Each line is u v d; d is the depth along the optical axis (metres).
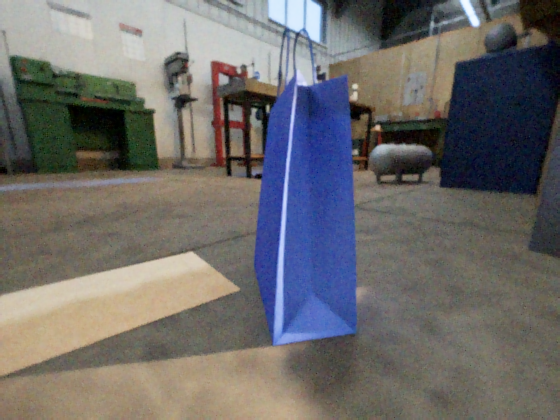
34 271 0.513
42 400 0.245
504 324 0.359
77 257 0.583
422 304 0.407
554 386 0.263
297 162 0.286
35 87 2.822
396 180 2.123
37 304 0.398
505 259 0.585
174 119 4.294
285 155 0.277
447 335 0.337
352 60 6.440
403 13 7.937
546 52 1.434
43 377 0.271
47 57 3.117
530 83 1.497
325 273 0.326
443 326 0.355
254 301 0.412
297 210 0.300
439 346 0.317
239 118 5.191
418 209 1.119
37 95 2.694
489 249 0.647
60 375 0.273
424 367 0.286
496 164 1.662
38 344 0.315
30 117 2.703
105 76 3.546
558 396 0.252
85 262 0.556
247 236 0.739
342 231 0.308
